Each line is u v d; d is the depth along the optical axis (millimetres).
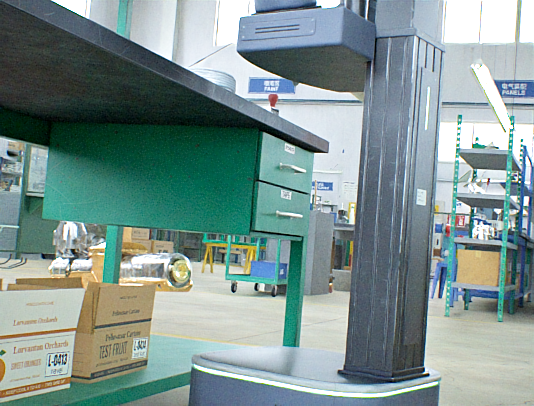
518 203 8871
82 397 1723
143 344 2140
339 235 12265
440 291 11023
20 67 1708
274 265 8631
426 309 1865
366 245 1792
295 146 2564
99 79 1771
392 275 1752
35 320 1690
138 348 2114
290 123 2418
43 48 1507
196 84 1828
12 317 1620
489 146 8333
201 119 2240
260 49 1811
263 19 1813
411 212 1786
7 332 1616
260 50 1813
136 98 1980
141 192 2410
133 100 2013
